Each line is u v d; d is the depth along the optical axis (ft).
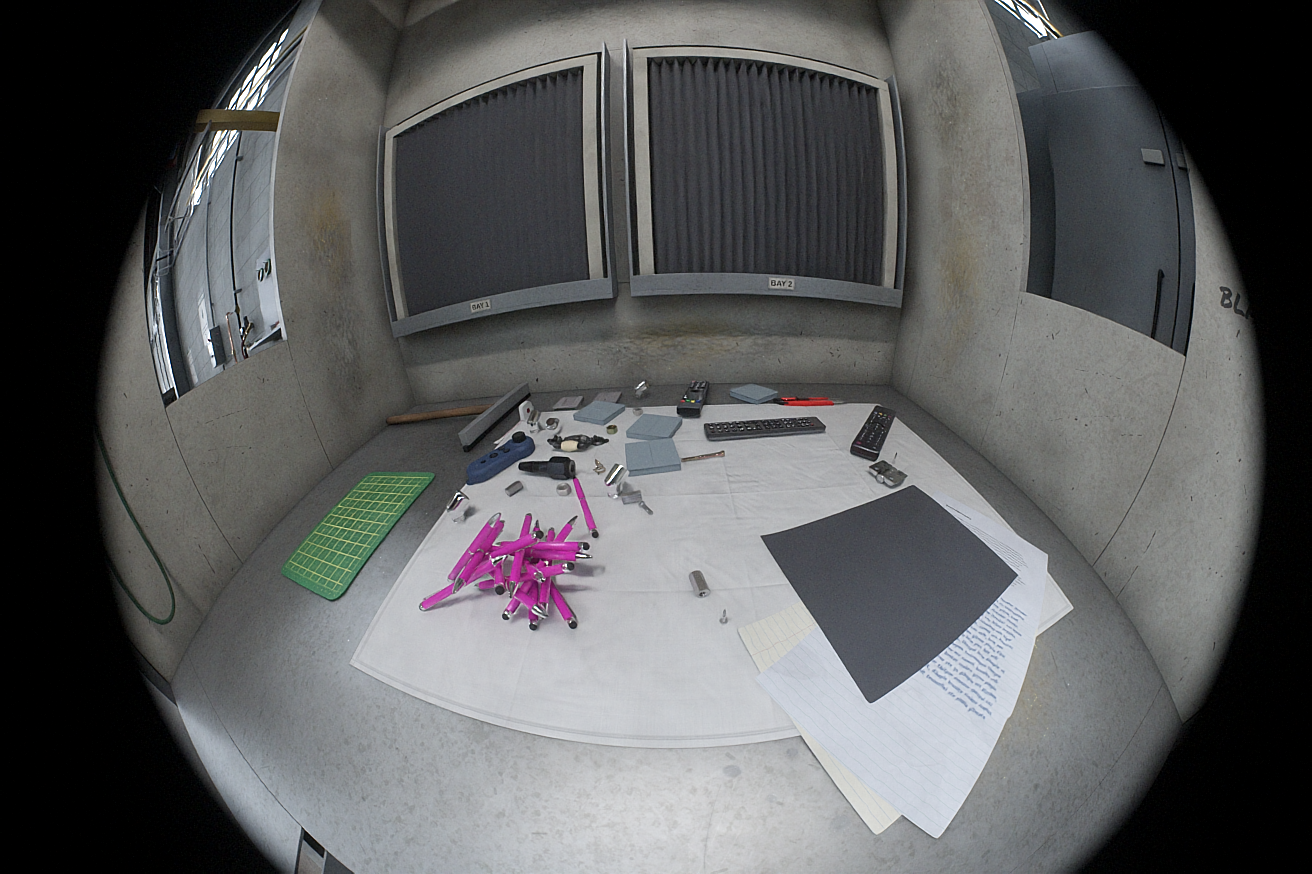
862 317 2.410
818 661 0.731
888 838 0.256
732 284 2.113
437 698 0.582
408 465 1.694
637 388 2.422
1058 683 0.371
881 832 0.277
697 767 0.516
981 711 0.445
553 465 1.501
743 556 1.109
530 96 1.377
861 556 1.044
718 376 2.687
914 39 0.739
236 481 0.727
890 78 1.149
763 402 2.332
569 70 1.272
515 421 2.197
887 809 0.324
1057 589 0.657
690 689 0.700
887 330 2.453
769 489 1.439
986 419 1.535
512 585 0.786
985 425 1.547
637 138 1.608
